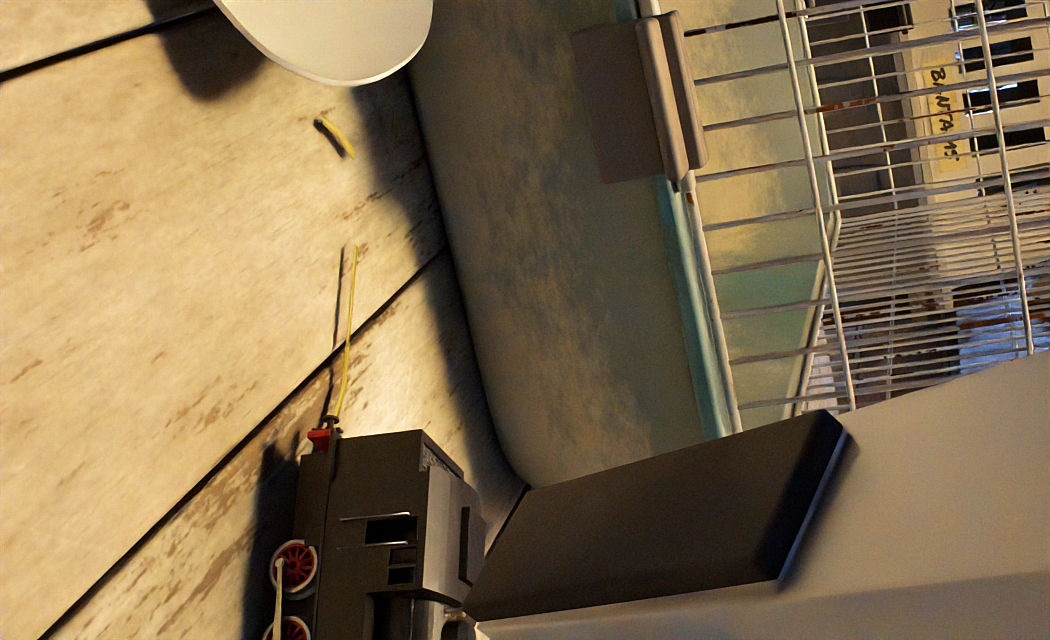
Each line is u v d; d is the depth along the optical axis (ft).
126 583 0.897
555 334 1.508
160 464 0.956
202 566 0.987
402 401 1.367
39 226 0.864
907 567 0.217
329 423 1.103
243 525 1.050
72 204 0.901
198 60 1.082
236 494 1.047
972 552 0.207
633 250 1.442
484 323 1.538
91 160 0.928
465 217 1.506
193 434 1.002
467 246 1.516
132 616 0.897
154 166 1.002
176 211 1.023
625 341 1.478
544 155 1.447
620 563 0.280
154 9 1.029
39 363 0.845
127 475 0.917
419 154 1.501
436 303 1.488
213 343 1.047
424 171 1.508
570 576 0.293
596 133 1.332
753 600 0.246
